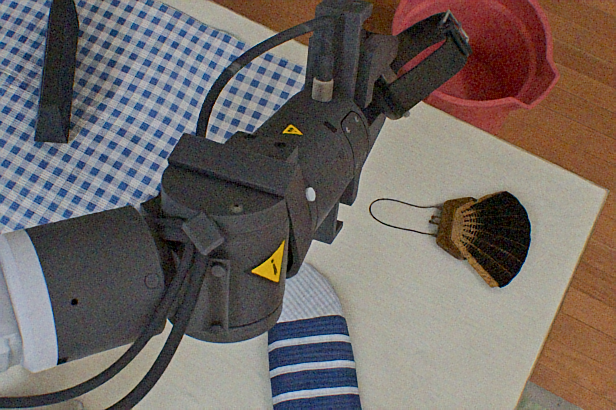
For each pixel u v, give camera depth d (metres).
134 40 0.855
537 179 0.806
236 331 0.381
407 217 0.789
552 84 1.564
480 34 1.790
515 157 0.814
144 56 0.849
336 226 0.535
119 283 0.340
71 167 0.802
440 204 0.794
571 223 0.789
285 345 0.722
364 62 0.473
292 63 0.847
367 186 0.800
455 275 0.768
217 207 0.353
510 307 0.758
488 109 1.573
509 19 1.693
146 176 0.799
